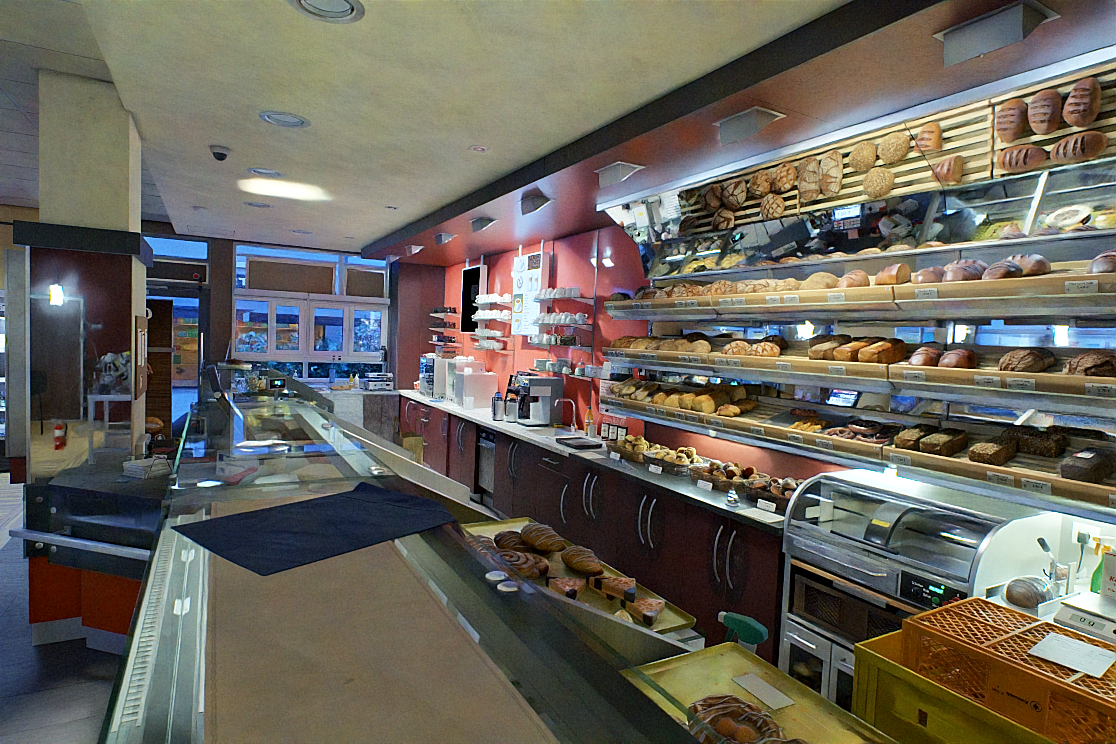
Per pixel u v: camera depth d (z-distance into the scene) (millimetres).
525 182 4148
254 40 2497
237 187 5176
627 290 5255
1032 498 2283
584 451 4747
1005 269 2368
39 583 3284
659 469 4047
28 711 2749
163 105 3292
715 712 788
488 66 2644
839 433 2997
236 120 3483
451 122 3363
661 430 4845
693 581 3476
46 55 3036
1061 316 2530
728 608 3239
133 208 3604
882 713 1790
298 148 3974
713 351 3946
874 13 1959
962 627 1806
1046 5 1782
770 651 2994
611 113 3128
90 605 3260
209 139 3864
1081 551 2464
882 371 2733
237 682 626
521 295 6745
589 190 4216
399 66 2683
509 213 5119
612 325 5446
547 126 3360
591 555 1431
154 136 3851
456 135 3579
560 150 3732
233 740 538
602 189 4172
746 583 3132
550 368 6039
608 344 5498
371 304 9249
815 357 3066
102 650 3277
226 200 5738
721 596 3284
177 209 6302
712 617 3341
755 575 3081
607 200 4492
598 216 5084
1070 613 1986
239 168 4546
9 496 5998
